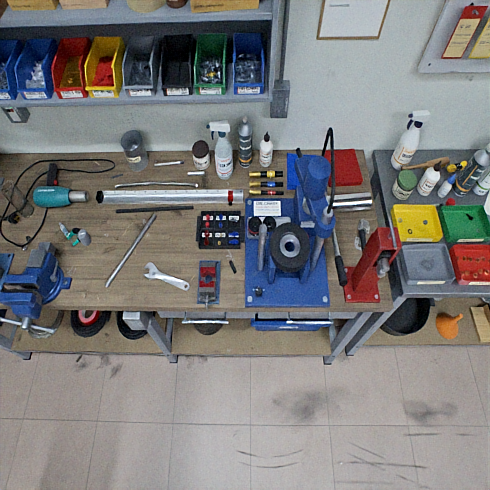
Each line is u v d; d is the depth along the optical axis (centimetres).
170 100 107.4
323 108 135.3
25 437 186.6
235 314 136.2
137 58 113.7
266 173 143.5
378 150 150.4
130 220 138.0
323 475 175.5
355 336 184.5
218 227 135.0
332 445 181.3
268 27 103.9
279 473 176.5
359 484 173.3
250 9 88.1
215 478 176.3
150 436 185.5
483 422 183.8
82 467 179.7
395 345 184.8
